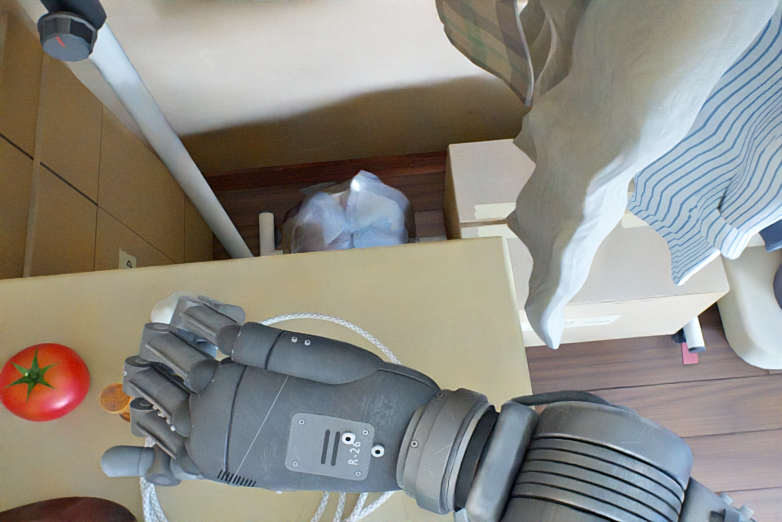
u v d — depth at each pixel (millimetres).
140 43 1059
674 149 620
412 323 557
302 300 567
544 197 674
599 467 317
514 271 1056
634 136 449
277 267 577
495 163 1120
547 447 336
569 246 621
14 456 532
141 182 1183
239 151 1376
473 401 356
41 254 885
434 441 341
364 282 570
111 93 1169
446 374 542
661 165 641
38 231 886
